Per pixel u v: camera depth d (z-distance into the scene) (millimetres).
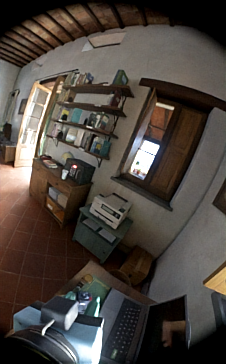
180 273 705
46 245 1282
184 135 1197
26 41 1517
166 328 219
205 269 482
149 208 1407
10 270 785
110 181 1630
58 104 1729
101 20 973
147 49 1029
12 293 608
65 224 1648
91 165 1629
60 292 370
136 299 433
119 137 1480
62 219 1676
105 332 251
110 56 1312
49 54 2052
